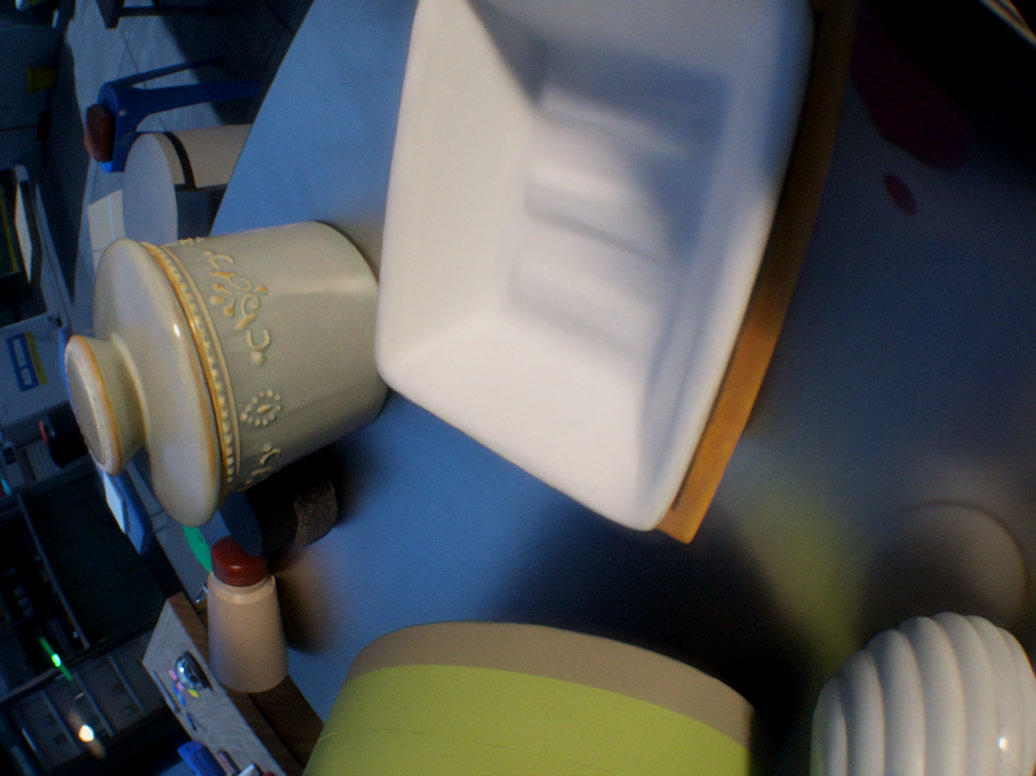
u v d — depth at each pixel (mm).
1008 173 81
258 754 987
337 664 360
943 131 89
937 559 119
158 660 1396
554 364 149
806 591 148
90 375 155
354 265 212
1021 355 92
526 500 206
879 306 115
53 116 3190
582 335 145
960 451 109
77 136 2824
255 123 237
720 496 158
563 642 147
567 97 122
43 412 3772
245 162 250
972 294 97
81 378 159
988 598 109
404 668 156
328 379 200
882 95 96
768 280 100
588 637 147
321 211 226
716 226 104
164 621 1068
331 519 281
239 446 176
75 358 161
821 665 150
